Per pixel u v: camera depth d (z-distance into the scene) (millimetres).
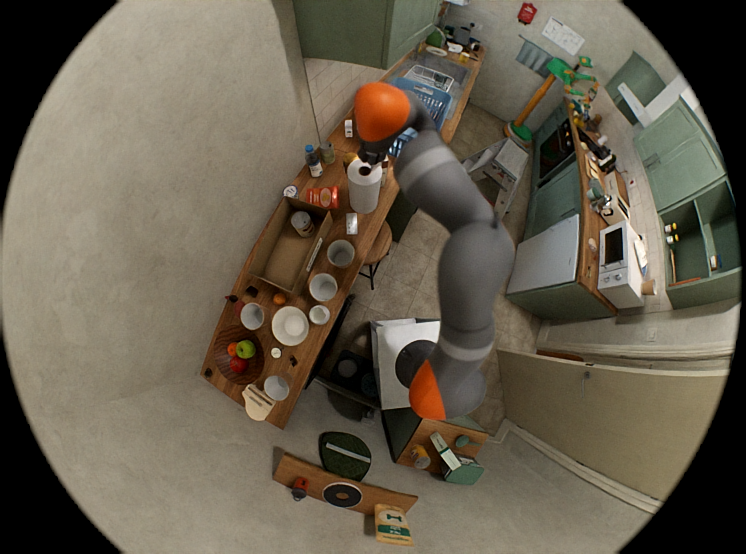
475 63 1285
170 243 464
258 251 786
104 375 270
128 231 309
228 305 863
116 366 322
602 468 437
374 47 427
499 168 1219
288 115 675
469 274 328
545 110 1736
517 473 914
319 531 328
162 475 230
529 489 694
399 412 1194
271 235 840
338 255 915
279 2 257
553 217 1456
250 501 339
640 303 693
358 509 461
